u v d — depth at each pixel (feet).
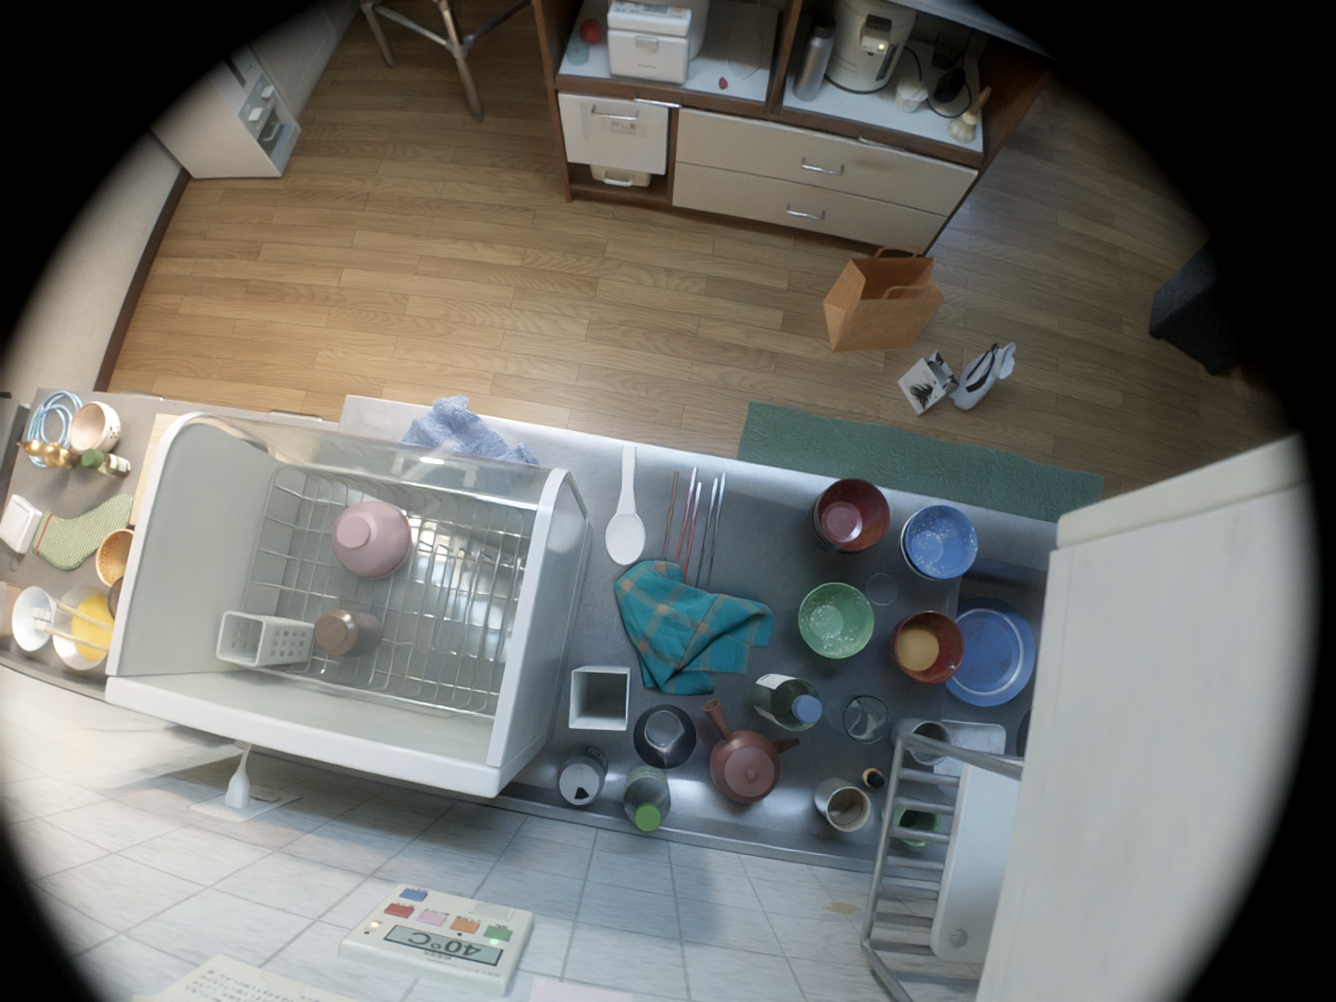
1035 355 6.023
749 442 5.878
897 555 3.105
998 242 6.150
